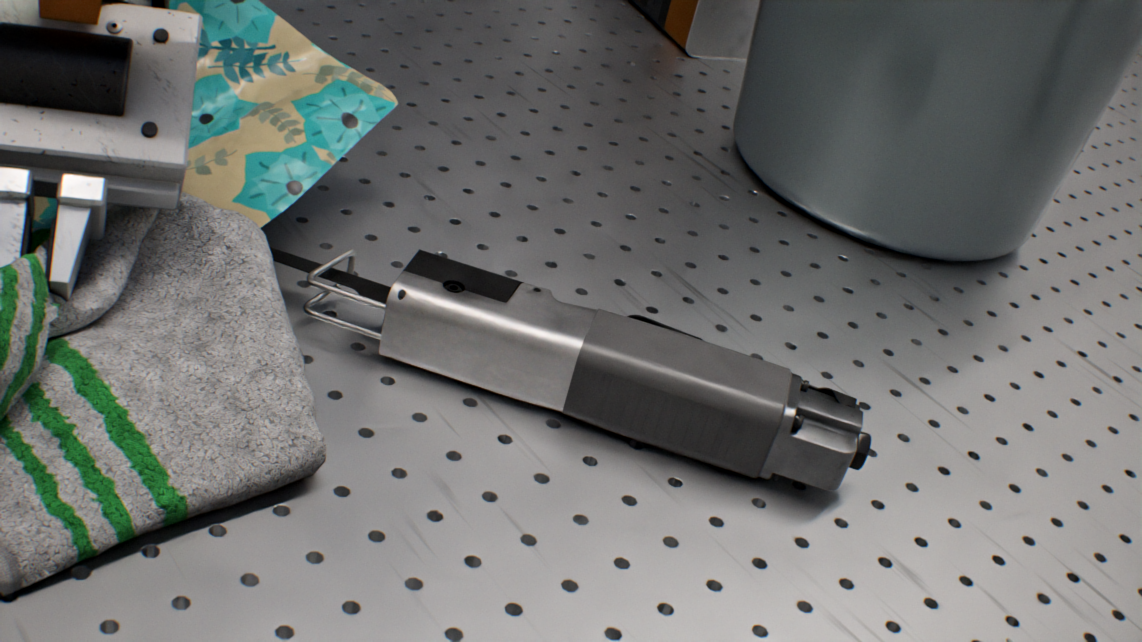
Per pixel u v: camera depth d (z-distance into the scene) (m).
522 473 0.471
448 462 0.466
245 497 0.414
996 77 0.620
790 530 0.479
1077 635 0.462
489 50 0.820
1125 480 0.563
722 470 0.501
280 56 0.585
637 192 0.692
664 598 0.432
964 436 0.562
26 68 0.409
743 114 0.743
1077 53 0.615
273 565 0.402
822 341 0.604
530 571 0.428
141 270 0.475
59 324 0.425
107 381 0.409
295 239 0.571
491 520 0.445
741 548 0.463
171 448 0.402
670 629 0.420
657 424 0.491
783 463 0.487
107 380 0.409
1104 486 0.556
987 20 0.601
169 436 0.405
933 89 0.631
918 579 0.471
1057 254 0.762
